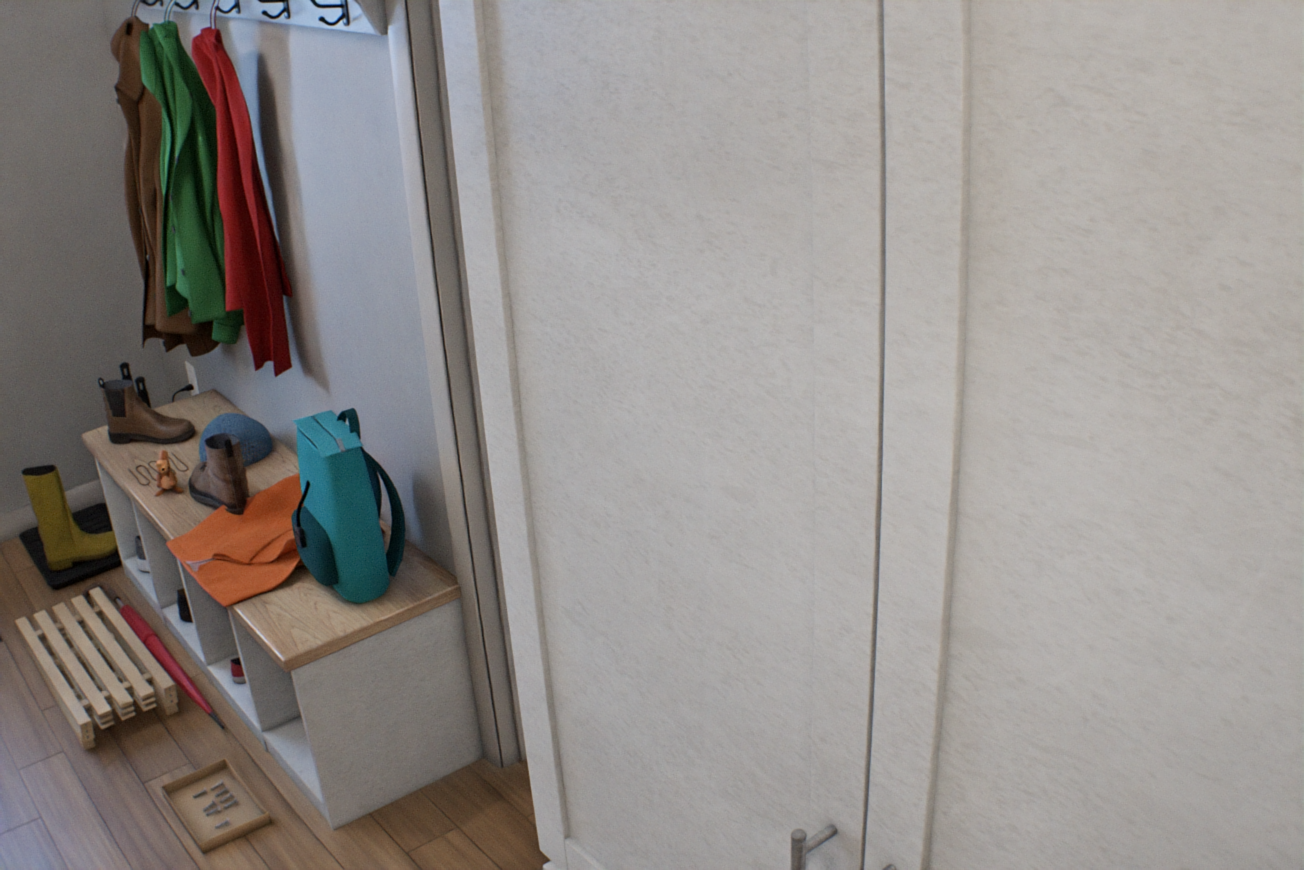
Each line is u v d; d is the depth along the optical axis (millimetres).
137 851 2652
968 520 801
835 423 861
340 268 2737
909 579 849
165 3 3105
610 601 1188
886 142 747
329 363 2946
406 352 2599
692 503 1036
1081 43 627
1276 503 616
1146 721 728
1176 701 705
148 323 3373
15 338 3781
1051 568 757
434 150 2306
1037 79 657
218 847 2666
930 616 843
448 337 2449
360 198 2557
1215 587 662
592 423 1117
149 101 3153
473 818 2733
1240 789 682
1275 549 624
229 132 2799
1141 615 710
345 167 2570
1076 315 687
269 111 2802
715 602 1054
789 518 944
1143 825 751
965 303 748
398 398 2698
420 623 2692
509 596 1333
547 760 1390
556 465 1189
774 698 1029
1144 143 617
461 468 2561
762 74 822
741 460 968
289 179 2820
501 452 1248
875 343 808
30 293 3770
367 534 2599
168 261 3120
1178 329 636
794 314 872
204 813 2762
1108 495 706
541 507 1236
